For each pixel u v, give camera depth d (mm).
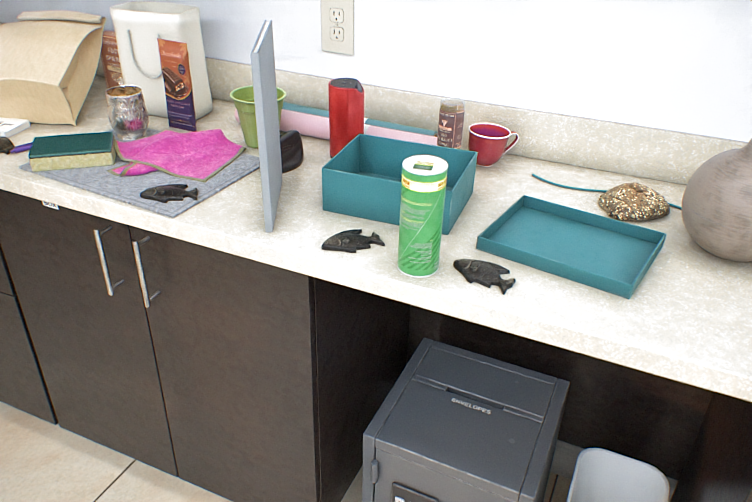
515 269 1061
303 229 1160
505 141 1354
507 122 1418
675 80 1261
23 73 1455
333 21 1491
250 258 1142
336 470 1553
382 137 1300
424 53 1442
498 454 1361
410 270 1032
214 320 1330
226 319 1313
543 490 1600
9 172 1331
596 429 1697
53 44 1522
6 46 1513
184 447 1610
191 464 1633
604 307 978
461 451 1365
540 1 1294
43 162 1320
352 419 1570
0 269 1573
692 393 1531
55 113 1516
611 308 976
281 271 1182
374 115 1546
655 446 1645
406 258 1025
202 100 1598
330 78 1561
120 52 1555
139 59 1542
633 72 1285
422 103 1480
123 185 1283
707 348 904
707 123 1273
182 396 1509
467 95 1445
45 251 1460
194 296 1320
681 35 1221
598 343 927
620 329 935
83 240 1384
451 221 1151
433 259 1026
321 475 1468
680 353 894
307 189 1294
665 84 1271
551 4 1289
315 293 1202
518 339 1664
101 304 1468
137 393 1583
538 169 1385
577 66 1322
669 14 1213
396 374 1822
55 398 1764
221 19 1622
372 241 1120
